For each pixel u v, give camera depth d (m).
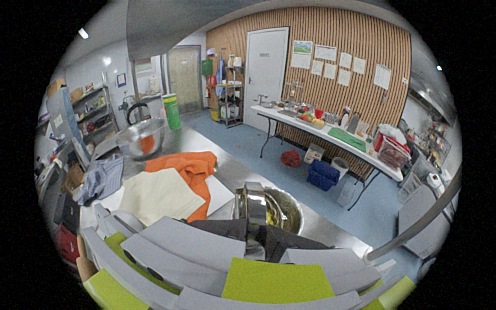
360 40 0.685
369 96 1.029
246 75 2.229
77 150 0.722
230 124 2.850
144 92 2.205
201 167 0.312
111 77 1.342
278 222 0.145
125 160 0.369
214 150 0.447
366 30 0.507
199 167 0.312
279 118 1.294
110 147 0.395
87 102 1.095
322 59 1.222
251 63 2.024
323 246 0.057
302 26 1.071
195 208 0.254
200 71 2.942
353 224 1.016
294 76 1.645
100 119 1.405
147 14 0.074
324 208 1.222
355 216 1.093
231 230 0.071
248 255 0.086
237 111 2.762
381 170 0.747
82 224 0.118
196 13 0.141
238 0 0.106
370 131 1.215
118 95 1.723
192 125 2.762
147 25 0.118
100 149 0.378
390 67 0.592
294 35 1.248
